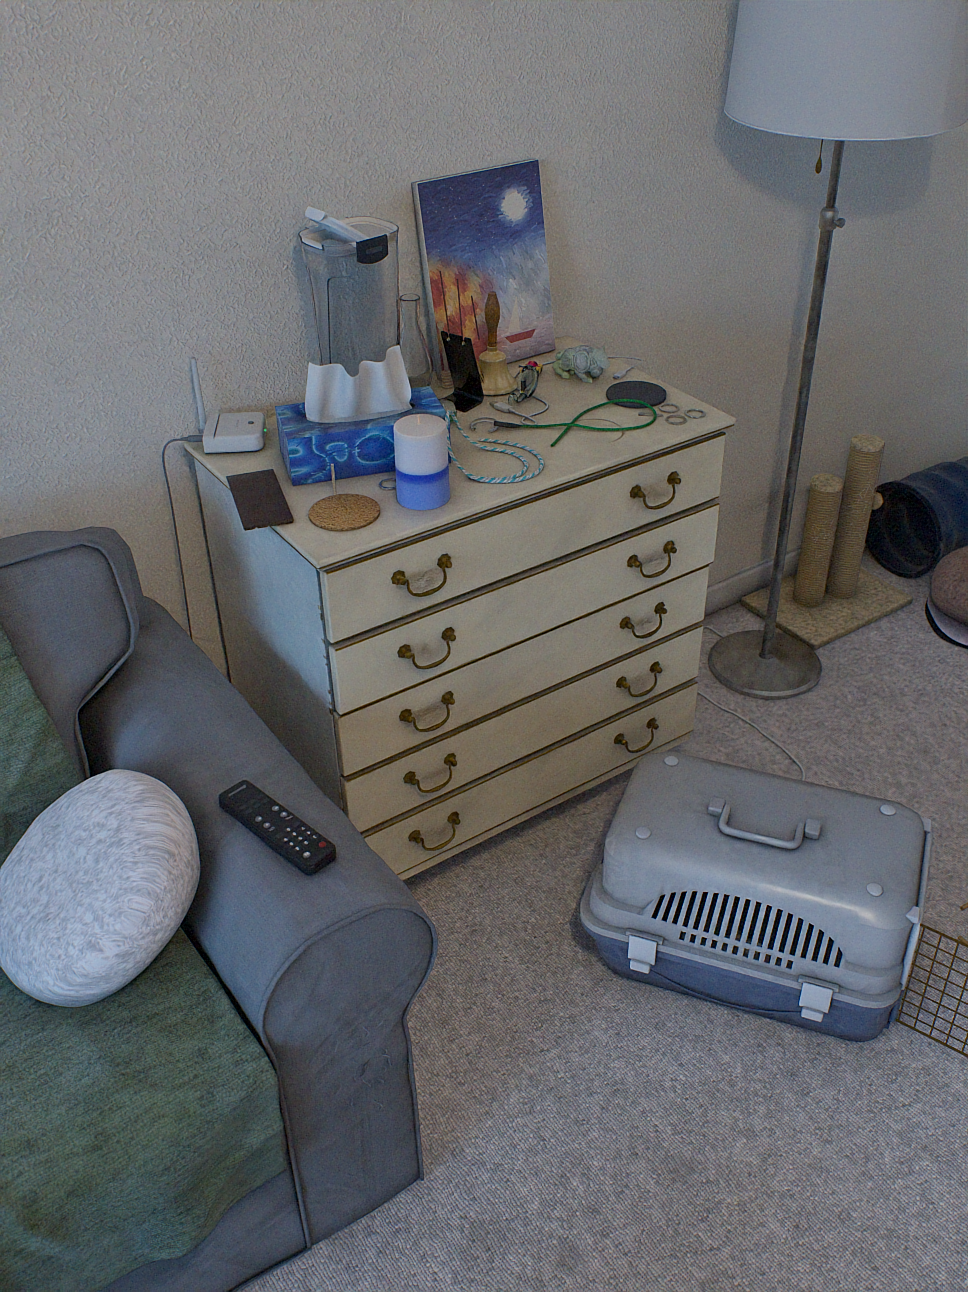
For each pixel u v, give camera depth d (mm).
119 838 1451
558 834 2345
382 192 1944
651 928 1938
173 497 1992
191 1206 1404
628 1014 2004
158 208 1757
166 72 1675
